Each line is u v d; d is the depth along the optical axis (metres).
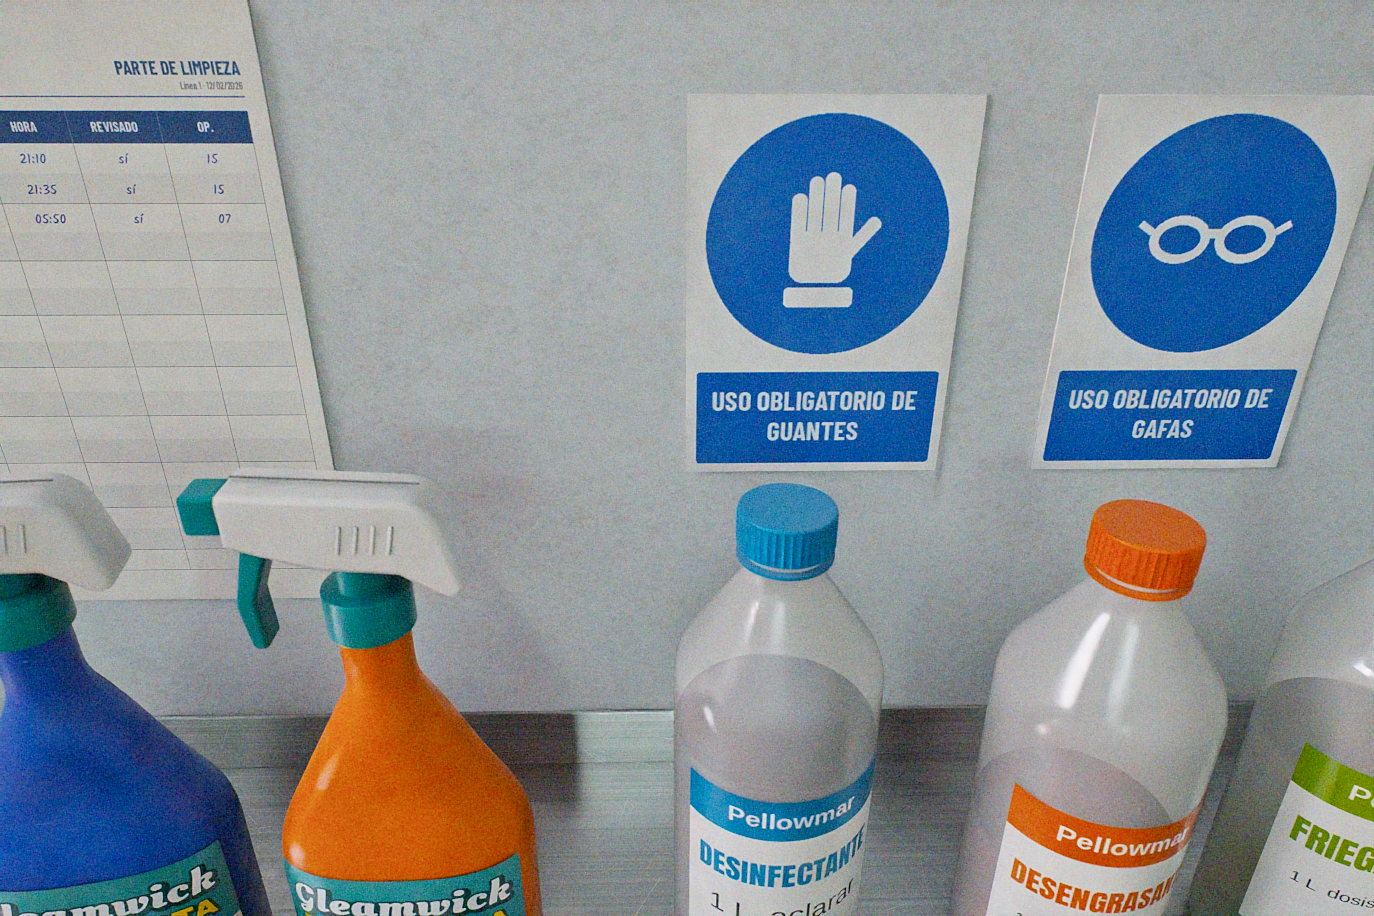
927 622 0.545
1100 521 0.348
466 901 0.397
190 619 0.532
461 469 0.493
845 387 0.475
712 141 0.420
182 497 0.330
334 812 0.382
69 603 0.362
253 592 0.349
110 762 0.377
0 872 0.380
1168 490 0.509
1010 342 0.469
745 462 0.493
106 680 0.389
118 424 0.475
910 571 0.529
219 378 0.465
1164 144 0.425
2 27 0.393
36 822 0.377
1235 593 0.541
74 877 0.384
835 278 0.449
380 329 0.458
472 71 0.407
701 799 0.385
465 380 0.471
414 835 0.383
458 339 0.461
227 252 0.437
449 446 0.487
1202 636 0.555
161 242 0.434
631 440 0.488
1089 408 0.483
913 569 0.528
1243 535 0.523
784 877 0.386
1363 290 0.461
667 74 0.409
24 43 0.395
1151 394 0.481
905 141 0.422
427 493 0.340
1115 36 0.407
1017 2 0.400
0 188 0.422
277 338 0.456
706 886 0.404
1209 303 0.460
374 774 0.373
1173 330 0.465
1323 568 0.535
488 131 0.418
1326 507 0.517
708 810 0.384
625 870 0.511
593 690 0.562
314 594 0.523
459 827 0.386
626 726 0.567
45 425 0.474
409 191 0.429
